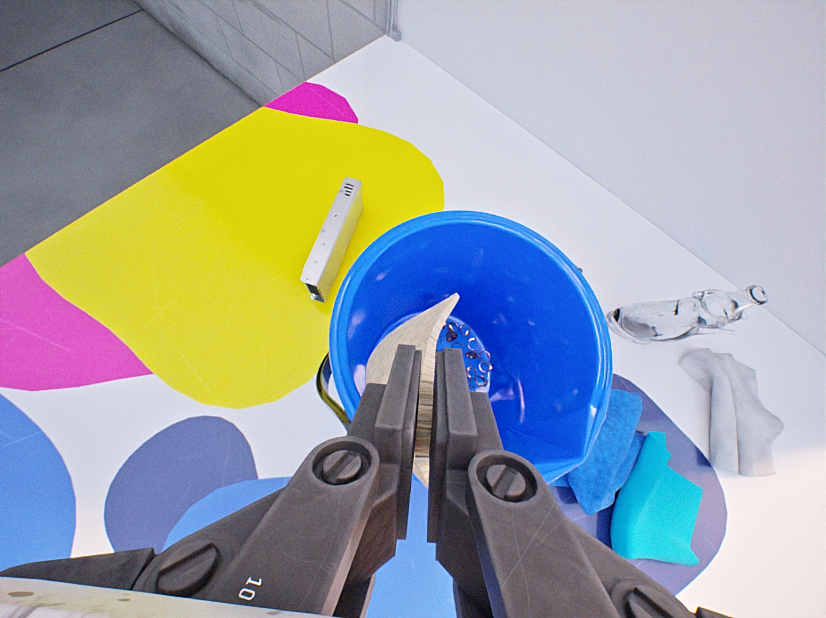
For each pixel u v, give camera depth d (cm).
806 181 49.2
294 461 47.0
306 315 54.4
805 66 41.4
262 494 45.2
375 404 7.4
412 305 52.6
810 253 55.2
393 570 44.1
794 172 49.4
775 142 48.5
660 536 48.6
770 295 64.5
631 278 65.2
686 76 50.2
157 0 166.5
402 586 43.7
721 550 50.2
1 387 45.3
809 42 39.9
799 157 47.9
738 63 45.4
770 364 62.7
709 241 65.3
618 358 59.0
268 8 112.1
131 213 56.4
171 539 42.2
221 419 47.6
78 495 42.4
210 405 48.1
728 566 49.5
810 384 62.4
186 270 54.3
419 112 73.0
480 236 35.1
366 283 31.6
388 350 21.6
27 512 41.1
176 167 60.6
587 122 65.1
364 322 37.9
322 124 68.3
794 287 60.5
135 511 42.6
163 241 55.5
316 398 50.3
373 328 45.7
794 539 52.1
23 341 47.6
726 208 59.2
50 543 40.3
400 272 38.5
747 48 43.8
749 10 41.4
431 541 6.4
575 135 68.6
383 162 67.0
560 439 30.0
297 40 114.0
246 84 166.4
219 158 62.4
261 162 63.3
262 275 55.7
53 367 47.0
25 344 47.5
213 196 59.5
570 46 57.8
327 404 29.6
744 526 51.9
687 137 55.7
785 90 44.1
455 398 6.5
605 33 53.2
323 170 64.5
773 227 56.3
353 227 59.2
